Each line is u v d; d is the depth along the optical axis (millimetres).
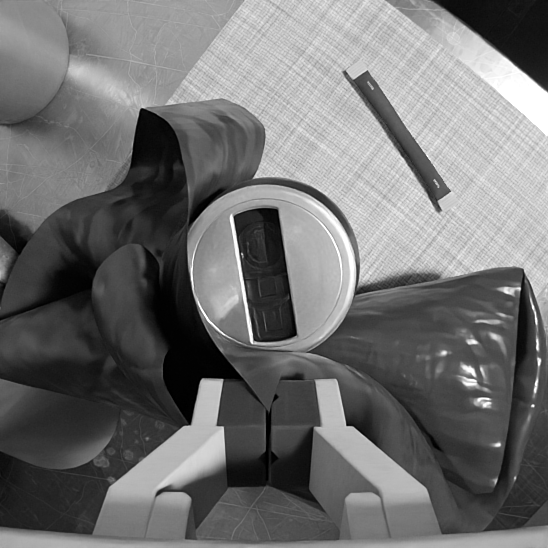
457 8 1068
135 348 139
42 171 310
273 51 289
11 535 54
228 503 335
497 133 288
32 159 309
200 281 163
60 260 277
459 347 223
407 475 74
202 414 89
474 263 300
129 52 296
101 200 260
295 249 159
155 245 234
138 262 175
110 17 293
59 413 292
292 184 176
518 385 239
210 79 294
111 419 322
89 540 55
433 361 221
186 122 195
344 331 230
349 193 299
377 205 299
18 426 272
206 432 85
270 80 292
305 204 157
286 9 285
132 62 297
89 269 271
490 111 287
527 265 298
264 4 285
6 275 279
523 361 240
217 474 88
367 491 75
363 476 75
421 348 223
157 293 169
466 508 237
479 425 219
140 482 72
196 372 201
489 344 226
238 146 204
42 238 260
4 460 342
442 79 286
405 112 290
